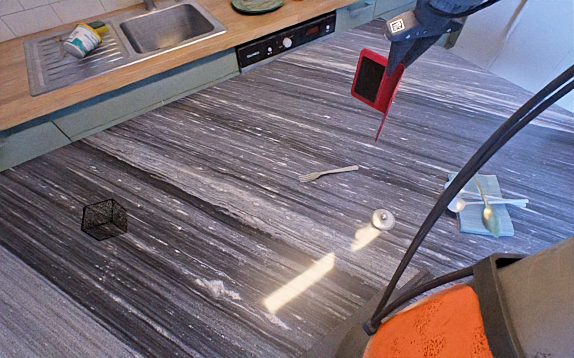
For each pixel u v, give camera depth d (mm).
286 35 1315
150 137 994
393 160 886
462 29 2286
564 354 117
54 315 652
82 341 617
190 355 593
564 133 925
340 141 945
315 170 875
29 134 1008
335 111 1036
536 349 128
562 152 878
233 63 1279
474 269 178
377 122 992
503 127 190
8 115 902
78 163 934
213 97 1116
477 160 206
